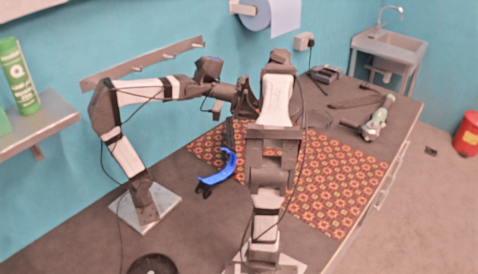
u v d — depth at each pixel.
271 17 1.051
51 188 0.834
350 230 0.864
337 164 1.115
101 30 0.777
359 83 1.695
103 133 0.706
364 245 1.760
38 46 0.653
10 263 0.736
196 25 1.044
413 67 2.107
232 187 1.037
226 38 1.193
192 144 1.238
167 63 1.017
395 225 1.866
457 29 2.224
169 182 1.060
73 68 0.758
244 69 1.370
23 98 0.579
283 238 0.856
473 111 2.369
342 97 1.553
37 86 0.693
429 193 2.080
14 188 0.730
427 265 1.576
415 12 2.438
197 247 0.835
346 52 2.310
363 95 1.572
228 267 0.754
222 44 1.190
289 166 0.500
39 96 0.684
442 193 2.066
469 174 2.213
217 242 0.850
